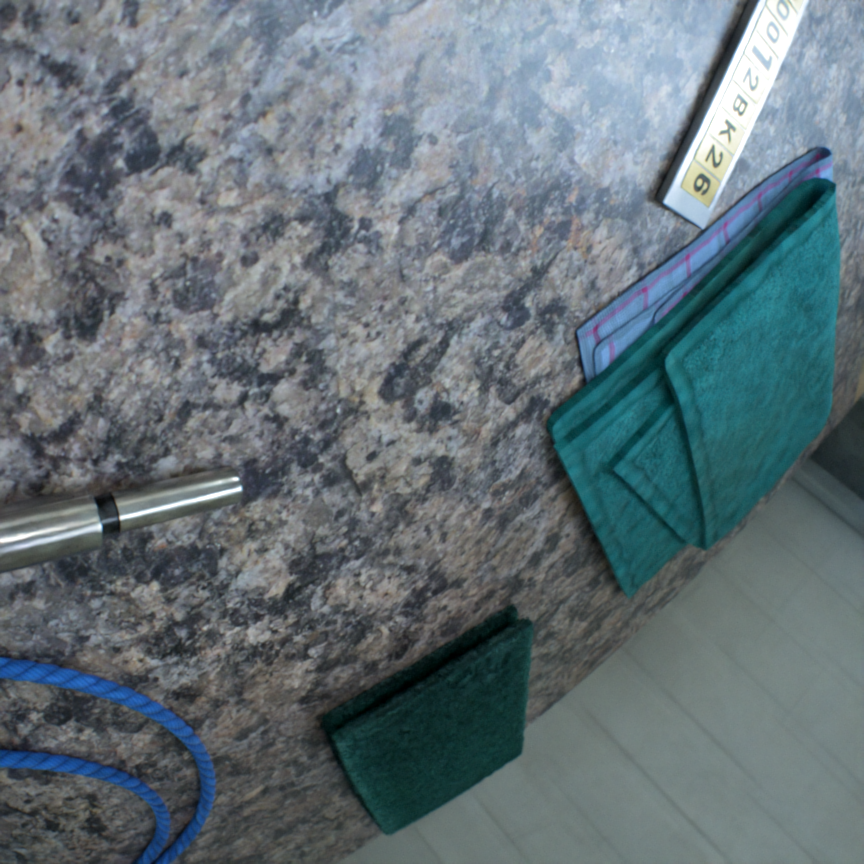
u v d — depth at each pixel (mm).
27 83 103
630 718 569
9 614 165
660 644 599
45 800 216
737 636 576
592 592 370
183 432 169
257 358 170
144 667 207
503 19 151
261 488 194
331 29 131
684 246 243
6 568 136
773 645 558
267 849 348
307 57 133
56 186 118
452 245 184
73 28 102
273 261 157
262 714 260
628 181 208
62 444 150
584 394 250
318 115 142
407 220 172
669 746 542
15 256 121
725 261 255
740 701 541
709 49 193
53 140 113
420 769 339
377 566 245
